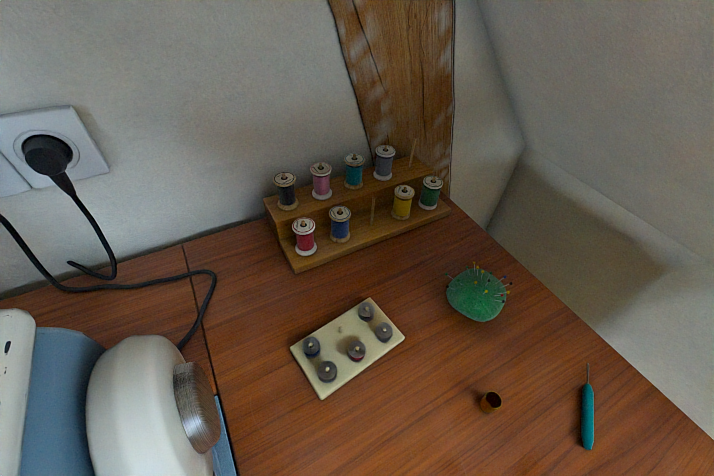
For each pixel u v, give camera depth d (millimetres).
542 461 321
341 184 525
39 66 313
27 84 317
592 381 376
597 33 364
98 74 338
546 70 495
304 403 348
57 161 338
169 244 515
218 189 492
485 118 683
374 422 339
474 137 708
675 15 283
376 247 502
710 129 351
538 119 650
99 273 451
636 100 400
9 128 325
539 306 441
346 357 376
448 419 343
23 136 334
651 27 309
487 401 355
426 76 532
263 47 395
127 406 126
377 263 481
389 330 388
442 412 348
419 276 468
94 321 403
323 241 488
